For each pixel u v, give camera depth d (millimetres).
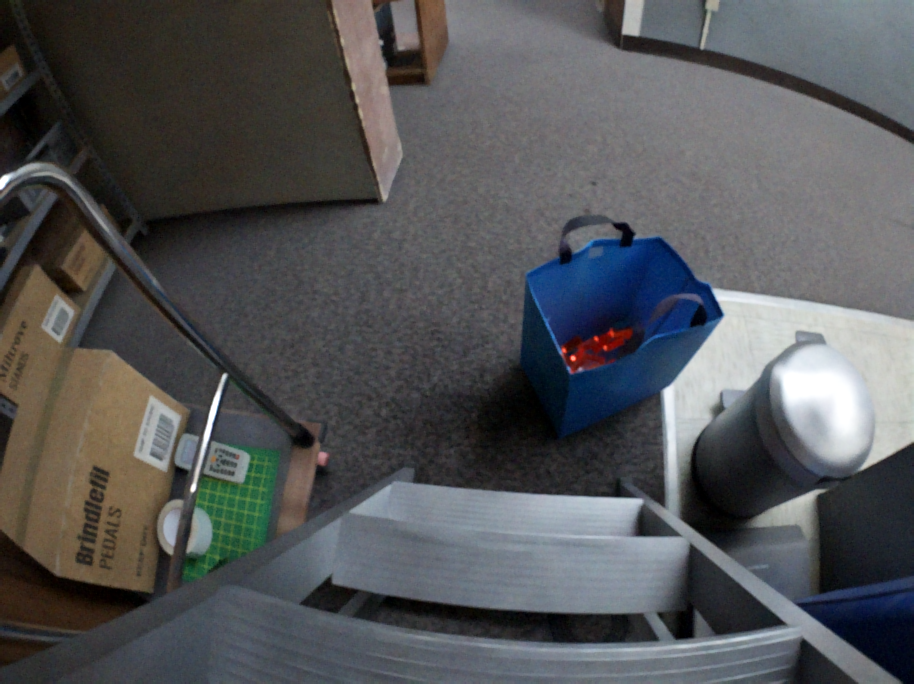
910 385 932
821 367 580
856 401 544
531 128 1500
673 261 796
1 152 739
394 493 690
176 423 799
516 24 2081
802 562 701
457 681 189
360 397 1026
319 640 200
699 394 982
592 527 648
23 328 847
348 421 999
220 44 805
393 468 943
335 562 431
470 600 408
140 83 859
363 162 1193
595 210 1275
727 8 1493
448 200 1323
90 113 905
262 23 771
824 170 1410
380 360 1070
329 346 1097
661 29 1723
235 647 195
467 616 788
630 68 1768
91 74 771
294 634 201
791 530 763
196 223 1390
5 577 354
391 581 420
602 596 400
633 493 744
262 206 1388
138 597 760
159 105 947
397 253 1230
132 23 667
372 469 943
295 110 1023
